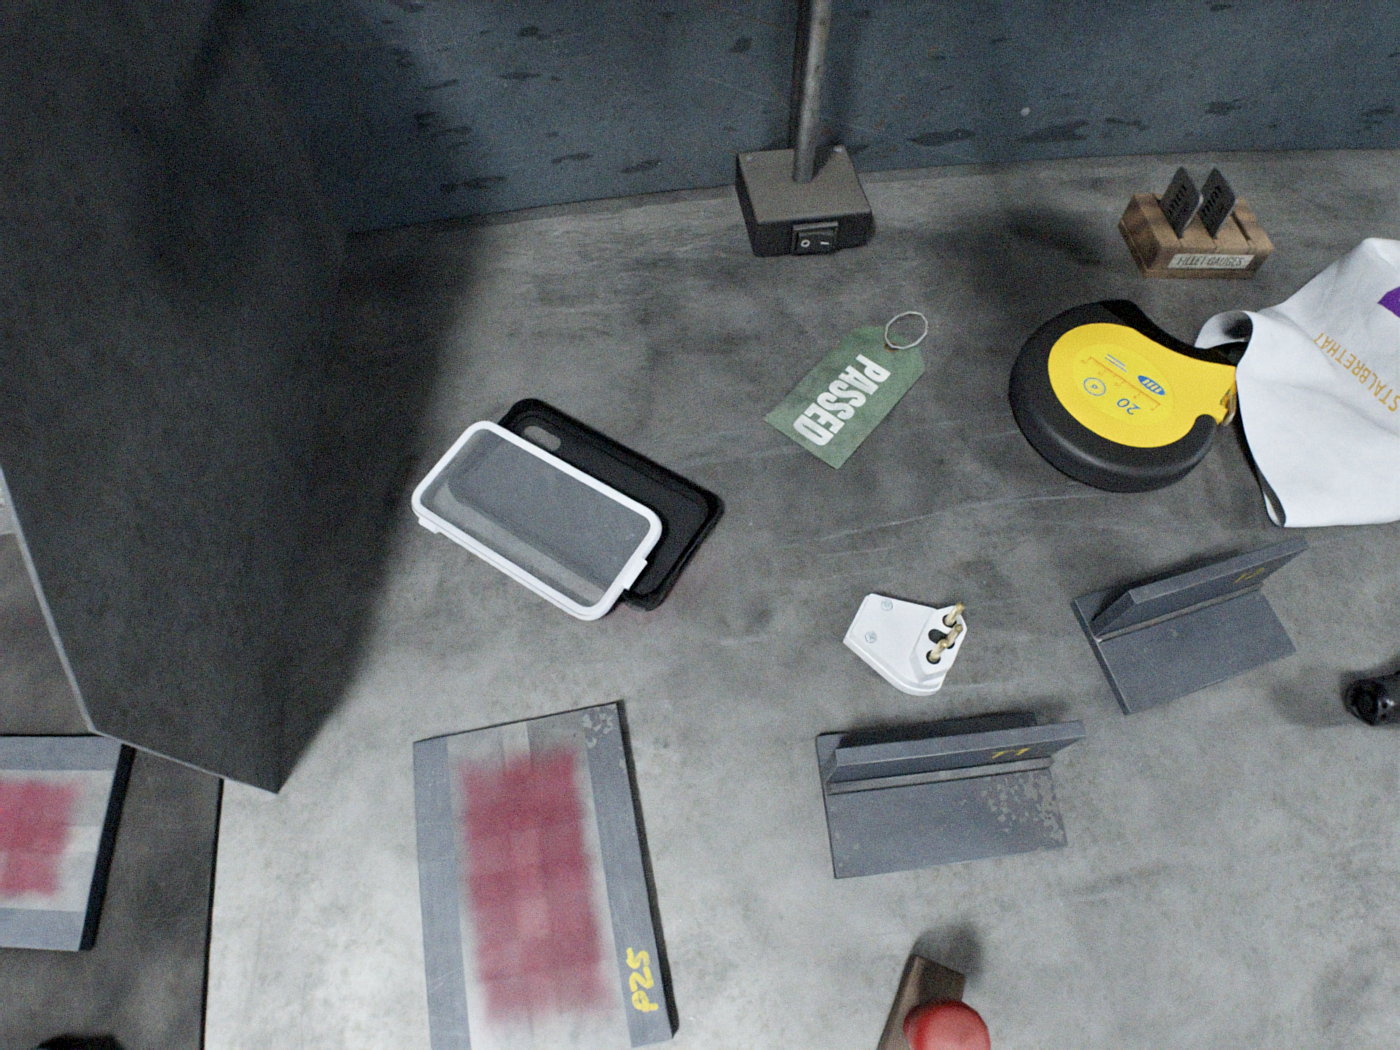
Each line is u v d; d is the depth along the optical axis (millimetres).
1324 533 451
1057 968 336
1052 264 568
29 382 245
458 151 545
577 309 545
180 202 354
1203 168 635
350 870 360
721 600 433
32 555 238
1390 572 436
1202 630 412
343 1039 322
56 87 266
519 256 573
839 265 566
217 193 392
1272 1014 321
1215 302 551
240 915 347
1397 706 366
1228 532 452
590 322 538
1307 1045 313
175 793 372
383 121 513
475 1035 316
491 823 363
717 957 342
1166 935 341
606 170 582
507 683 409
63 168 269
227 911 348
